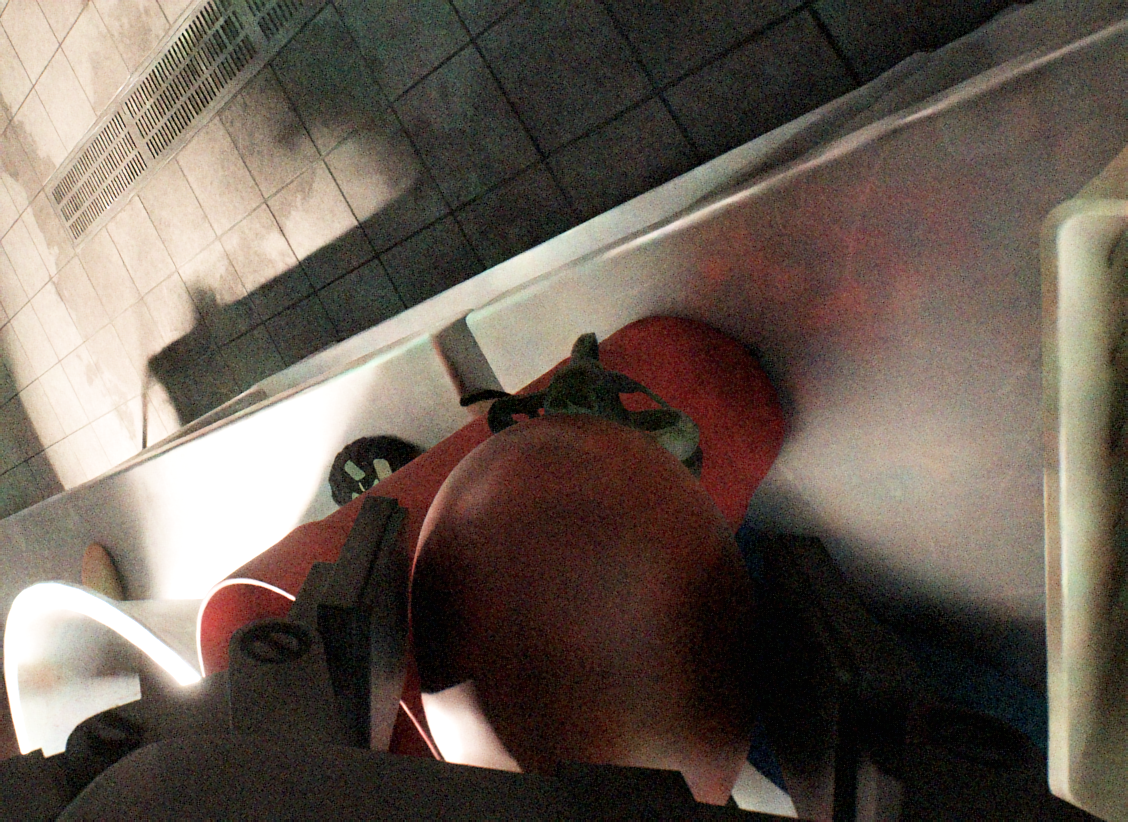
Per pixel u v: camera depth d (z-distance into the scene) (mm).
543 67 1305
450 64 1418
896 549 287
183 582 651
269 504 540
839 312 279
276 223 1835
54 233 2542
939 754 97
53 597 484
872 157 260
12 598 942
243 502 560
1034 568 261
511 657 131
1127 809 187
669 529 139
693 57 1149
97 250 2395
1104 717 205
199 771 86
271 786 83
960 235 250
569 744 125
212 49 1822
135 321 2360
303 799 81
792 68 1071
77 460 2882
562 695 127
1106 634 207
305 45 1632
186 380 2263
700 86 1153
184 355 2235
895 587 291
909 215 258
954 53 730
